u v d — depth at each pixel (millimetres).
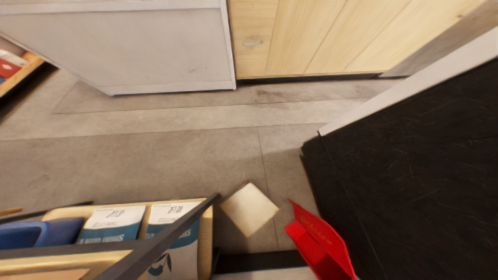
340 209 430
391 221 277
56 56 680
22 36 578
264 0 540
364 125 315
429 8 607
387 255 293
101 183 696
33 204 647
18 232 421
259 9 570
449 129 187
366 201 331
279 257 507
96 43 628
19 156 780
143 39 623
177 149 796
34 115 946
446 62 183
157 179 704
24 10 491
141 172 725
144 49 672
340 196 423
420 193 226
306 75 1002
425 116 210
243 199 481
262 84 1104
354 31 691
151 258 183
